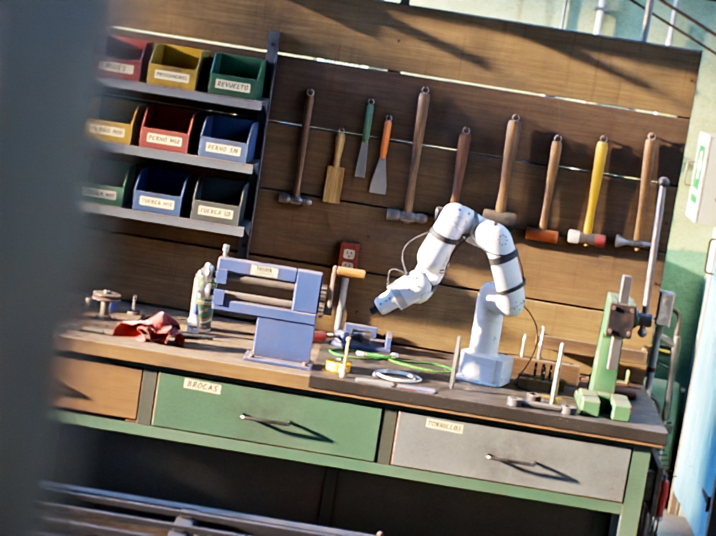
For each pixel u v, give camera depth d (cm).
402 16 576.5
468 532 599.9
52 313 30.1
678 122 576.8
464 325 588.2
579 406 533.0
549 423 522.1
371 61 578.7
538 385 550.9
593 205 578.5
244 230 568.8
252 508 602.2
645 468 525.8
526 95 577.9
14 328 27.3
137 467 602.1
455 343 589.1
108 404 530.6
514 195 582.1
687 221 830.4
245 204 582.9
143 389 529.6
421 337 589.4
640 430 521.2
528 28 575.2
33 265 28.0
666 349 826.6
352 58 578.9
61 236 29.8
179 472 601.7
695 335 834.5
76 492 411.6
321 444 529.0
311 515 601.6
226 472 601.0
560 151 577.1
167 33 580.5
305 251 587.5
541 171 580.8
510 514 598.5
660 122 577.1
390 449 528.6
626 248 582.7
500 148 580.4
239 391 528.1
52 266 29.5
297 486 600.5
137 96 583.5
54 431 32.0
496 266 535.1
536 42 575.6
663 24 819.6
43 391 30.4
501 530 599.3
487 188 582.2
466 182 582.3
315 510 601.3
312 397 527.4
